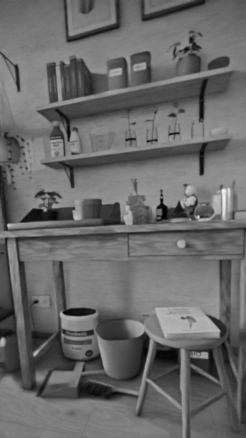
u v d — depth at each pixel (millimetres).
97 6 1440
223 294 1406
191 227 944
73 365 1467
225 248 954
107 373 1408
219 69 1168
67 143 1630
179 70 1267
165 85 1252
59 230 1098
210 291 1521
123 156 1436
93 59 1507
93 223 1091
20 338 1284
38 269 1836
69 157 1435
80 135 1598
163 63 1405
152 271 1602
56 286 1699
